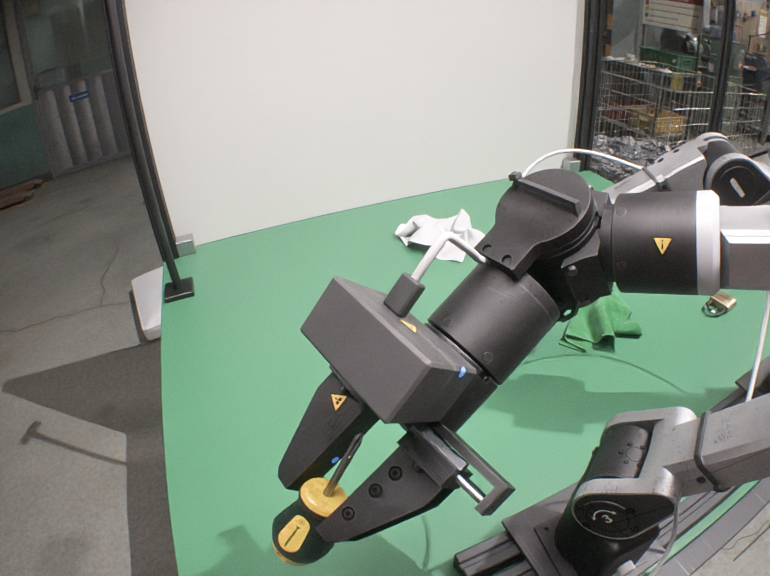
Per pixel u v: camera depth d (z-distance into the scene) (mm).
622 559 332
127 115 663
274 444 576
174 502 496
